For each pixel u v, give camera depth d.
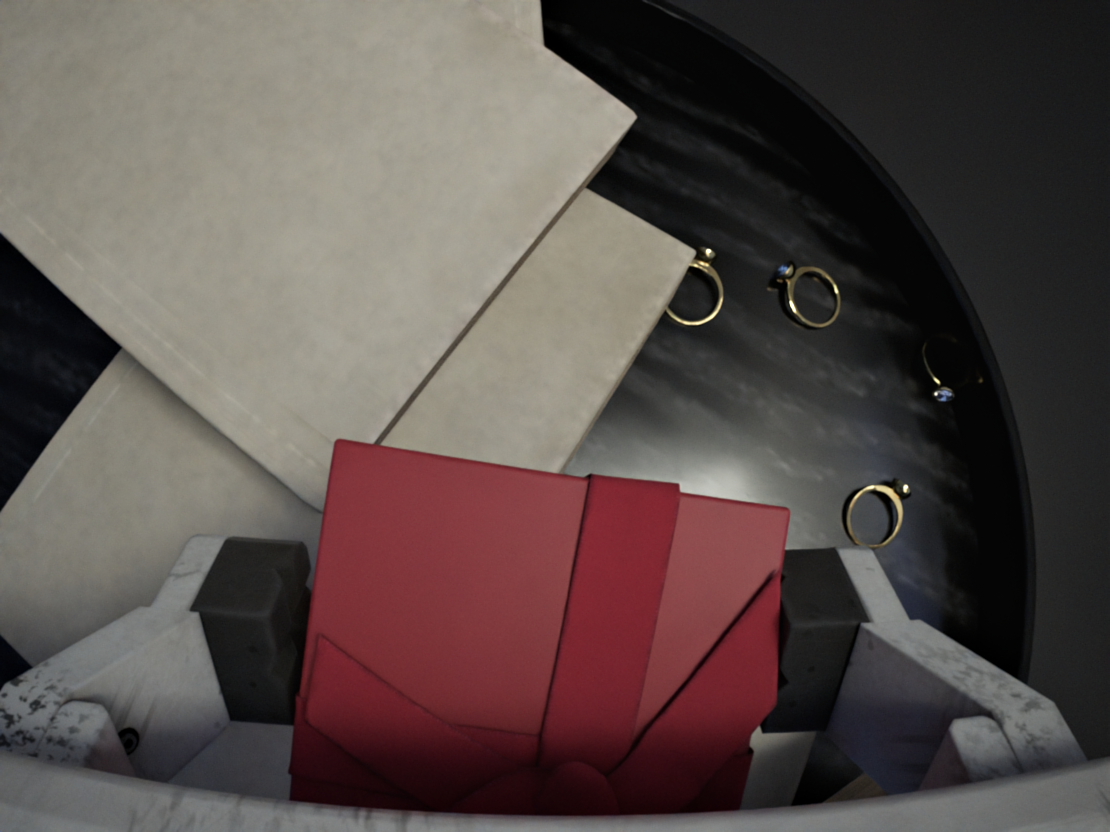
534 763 0.089
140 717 0.079
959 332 0.238
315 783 0.089
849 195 0.252
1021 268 0.274
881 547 0.237
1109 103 0.303
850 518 0.239
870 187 0.241
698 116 0.256
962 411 0.248
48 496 0.171
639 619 0.090
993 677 0.076
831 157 0.246
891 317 0.254
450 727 0.088
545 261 0.206
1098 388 0.271
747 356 0.243
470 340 0.195
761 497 0.236
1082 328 0.275
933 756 0.079
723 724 0.089
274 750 0.157
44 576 0.164
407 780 0.087
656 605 0.090
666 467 0.233
